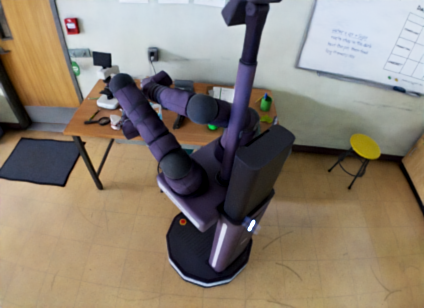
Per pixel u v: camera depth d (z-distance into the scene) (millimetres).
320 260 1785
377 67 1742
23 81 2145
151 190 2130
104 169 2240
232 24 575
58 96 2300
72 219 1864
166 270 1676
